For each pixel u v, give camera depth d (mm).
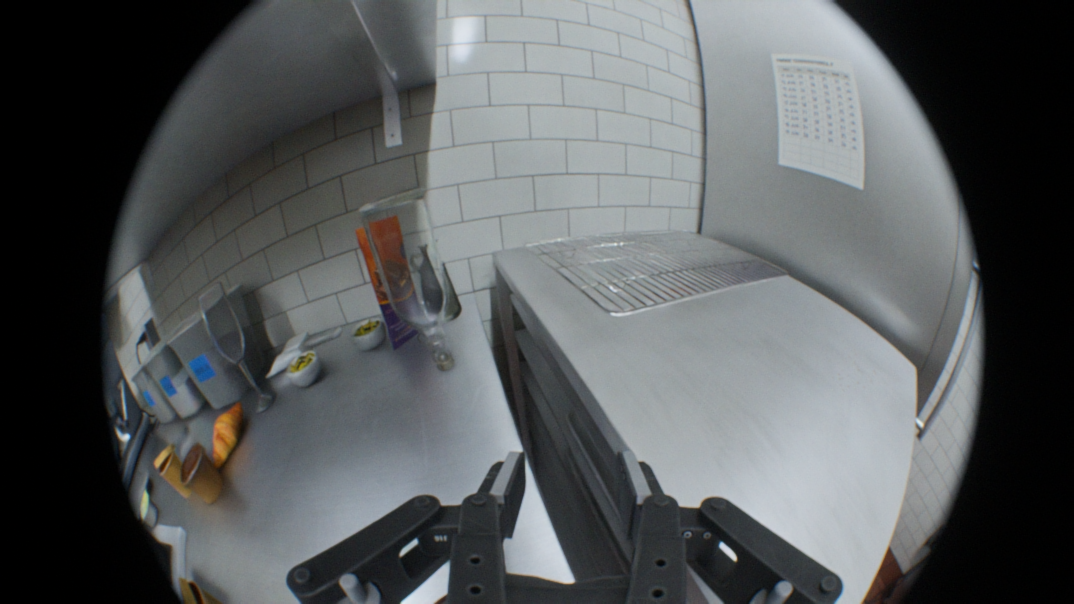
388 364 373
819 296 304
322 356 401
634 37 341
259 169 254
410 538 60
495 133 417
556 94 401
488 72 341
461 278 548
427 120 361
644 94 436
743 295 303
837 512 70
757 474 113
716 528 56
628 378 193
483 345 401
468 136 404
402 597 50
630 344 228
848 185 211
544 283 348
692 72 412
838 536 58
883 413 103
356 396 315
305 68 112
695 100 462
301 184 322
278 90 115
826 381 157
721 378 182
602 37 335
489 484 97
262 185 276
